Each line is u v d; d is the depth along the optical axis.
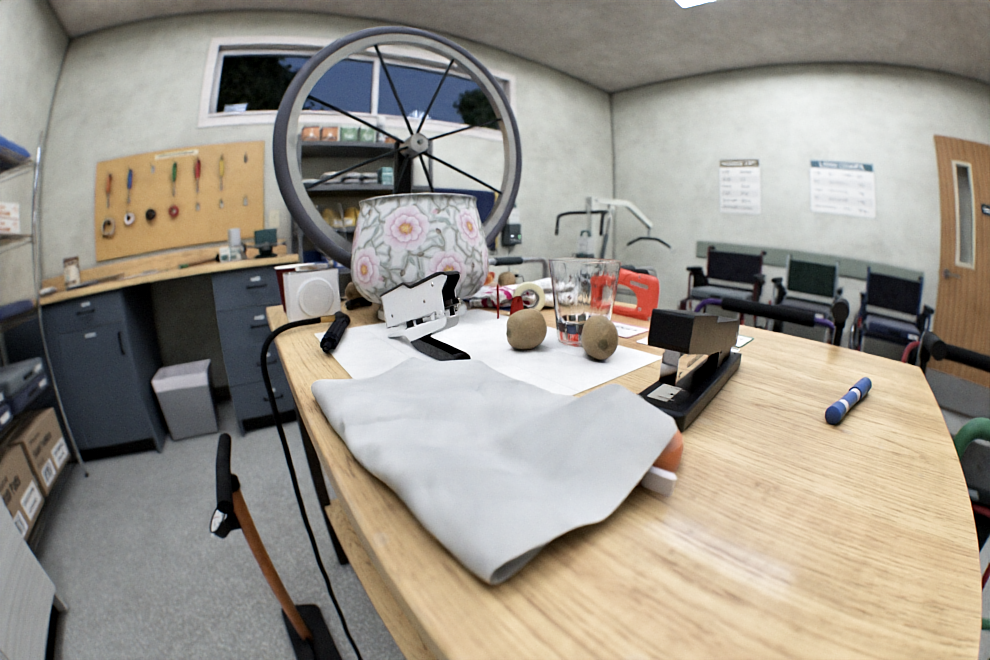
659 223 3.563
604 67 2.980
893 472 0.139
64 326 0.961
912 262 1.566
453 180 2.787
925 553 0.070
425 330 0.417
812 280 2.160
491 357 0.419
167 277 1.283
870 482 0.140
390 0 1.846
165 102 1.424
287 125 0.574
